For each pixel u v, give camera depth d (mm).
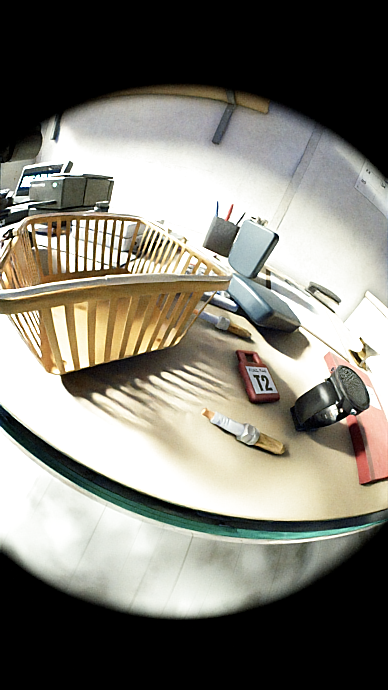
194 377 156
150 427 116
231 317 242
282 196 445
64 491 55
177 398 137
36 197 272
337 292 583
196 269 139
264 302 195
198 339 190
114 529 51
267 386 162
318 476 116
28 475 53
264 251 321
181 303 111
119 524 53
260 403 157
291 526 596
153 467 99
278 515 89
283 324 226
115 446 101
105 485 596
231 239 420
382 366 382
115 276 69
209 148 396
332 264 527
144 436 111
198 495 93
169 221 626
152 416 122
